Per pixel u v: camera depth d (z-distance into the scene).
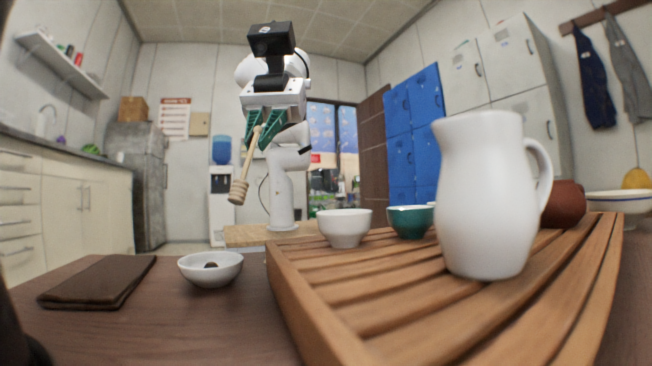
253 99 0.332
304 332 0.114
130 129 2.022
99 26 1.443
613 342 0.061
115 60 1.933
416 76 2.153
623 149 0.787
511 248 0.103
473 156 0.120
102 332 0.112
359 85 3.851
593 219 0.200
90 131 1.649
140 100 2.119
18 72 0.625
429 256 0.184
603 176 0.932
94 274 0.193
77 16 1.070
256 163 3.129
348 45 3.343
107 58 1.752
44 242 0.636
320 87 3.569
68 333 0.093
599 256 0.097
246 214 3.031
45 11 0.694
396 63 3.097
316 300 0.118
